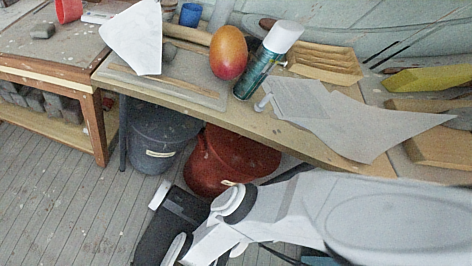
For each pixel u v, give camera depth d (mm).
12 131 1347
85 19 640
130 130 858
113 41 484
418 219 120
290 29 283
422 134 380
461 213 112
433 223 115
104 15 626
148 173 1137
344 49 532
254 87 402
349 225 145
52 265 944
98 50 555
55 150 1261
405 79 451
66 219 1055
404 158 366
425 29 492
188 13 570
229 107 441
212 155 752
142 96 474
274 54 320
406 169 354
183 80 465
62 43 585
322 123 419
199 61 506
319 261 727
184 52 527
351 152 377
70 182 1155
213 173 813
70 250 979
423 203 122
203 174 890
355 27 508
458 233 109
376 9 479
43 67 550
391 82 468
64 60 536
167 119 776
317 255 907
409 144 376
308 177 233
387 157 372
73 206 1088
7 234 1015
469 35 494
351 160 368
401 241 119
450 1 462
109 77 487
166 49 461
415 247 114
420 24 488
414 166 357
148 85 460
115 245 989
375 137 394
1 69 647
